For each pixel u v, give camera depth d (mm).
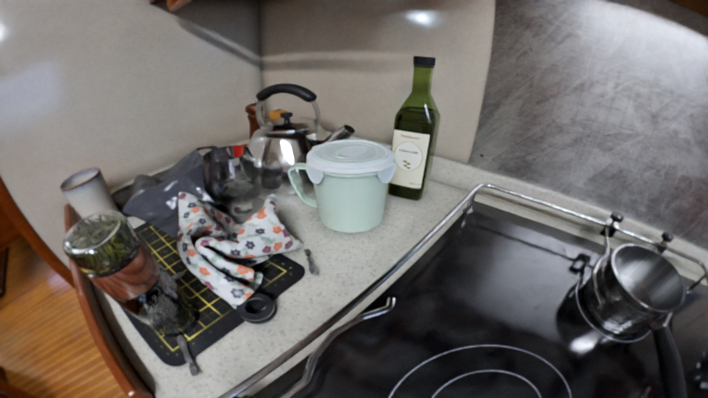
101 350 151
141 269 171
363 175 326
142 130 511
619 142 308
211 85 599
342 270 333
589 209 382
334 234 396
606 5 196
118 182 510
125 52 376
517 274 316
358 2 420
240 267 268
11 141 238
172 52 466
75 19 224
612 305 212
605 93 285
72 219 348
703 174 223
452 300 285
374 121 574
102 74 362
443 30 378
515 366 199
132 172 533
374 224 406
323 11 472
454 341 235
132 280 162
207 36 507
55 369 472
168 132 570
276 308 275
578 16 237
